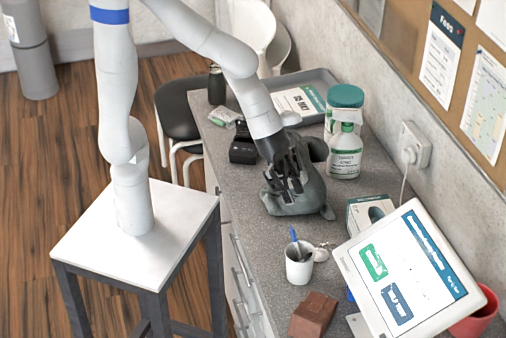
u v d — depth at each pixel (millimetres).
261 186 1860
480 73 1392
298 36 2609
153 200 1889
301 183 1563
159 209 1860
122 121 1530
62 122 3661
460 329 1429
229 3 2826
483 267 1553
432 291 1258
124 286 1695
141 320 2372
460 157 1567
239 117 2090
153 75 4019
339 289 1575
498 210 1448
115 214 1779
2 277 2807
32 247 2939
